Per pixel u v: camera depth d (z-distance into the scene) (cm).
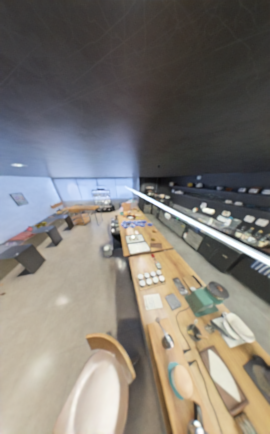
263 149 38.5
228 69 10.3
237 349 59.1
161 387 48.4
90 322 117.9
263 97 13.9
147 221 231.8
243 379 50.2
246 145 33.7
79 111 16.4
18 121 19.1
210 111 16.7
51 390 79.9
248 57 9.3
